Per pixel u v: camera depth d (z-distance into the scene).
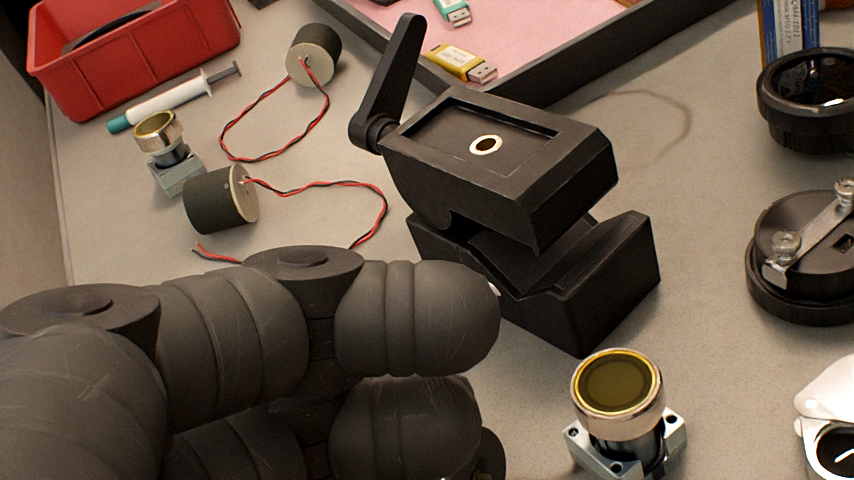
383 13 0.582
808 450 0.245
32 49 0.623
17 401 0.073
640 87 0.435
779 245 0.281
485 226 0.335
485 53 0.495
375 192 0.435
